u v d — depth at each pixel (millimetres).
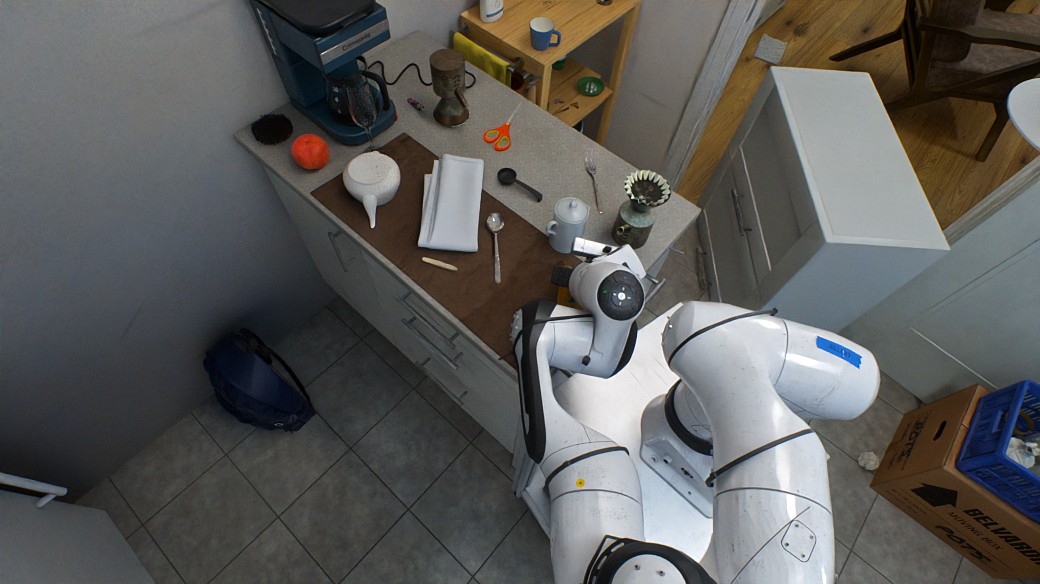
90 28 949
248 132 1297
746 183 1897
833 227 1419
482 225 1185
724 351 583
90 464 1609
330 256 1587
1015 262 1466
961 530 1641
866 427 1926
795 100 1684
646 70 1978
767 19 3267
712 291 2152
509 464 1789
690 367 606
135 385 1554
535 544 1666
